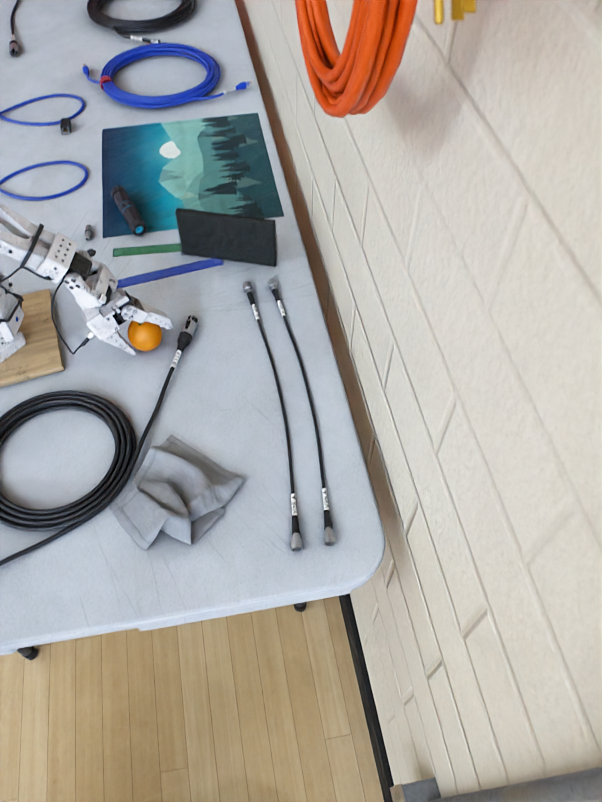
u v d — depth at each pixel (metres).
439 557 0.651
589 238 0.312
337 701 1.320
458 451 0.548
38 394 0.874
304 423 0.847
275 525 0.763
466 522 0.554
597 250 0.307
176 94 1.286
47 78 1.367
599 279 0.309
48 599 0.709
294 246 1.049
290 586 0.719
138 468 0.807
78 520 0.754
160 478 0.797
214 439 0.832
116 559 0.737
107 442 0.829
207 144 1.217
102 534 0.755
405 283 0.627
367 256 0.762
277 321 0.953
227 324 0.949
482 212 0.429
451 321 0.518
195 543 0.749
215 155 1.196
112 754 1.260
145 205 1.110
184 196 1.124
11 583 0.719
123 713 1.304
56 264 0.750
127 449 0.810
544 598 0.422
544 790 0.410
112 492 0.774
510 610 0.483
